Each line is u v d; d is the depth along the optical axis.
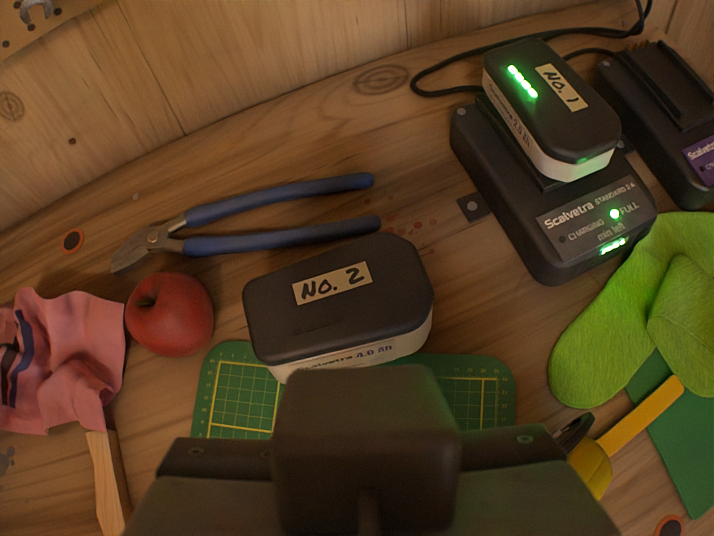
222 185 0.479
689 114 0.392
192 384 0.398
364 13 0.474
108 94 0.434
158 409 0.391
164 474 0.106
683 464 0.309
